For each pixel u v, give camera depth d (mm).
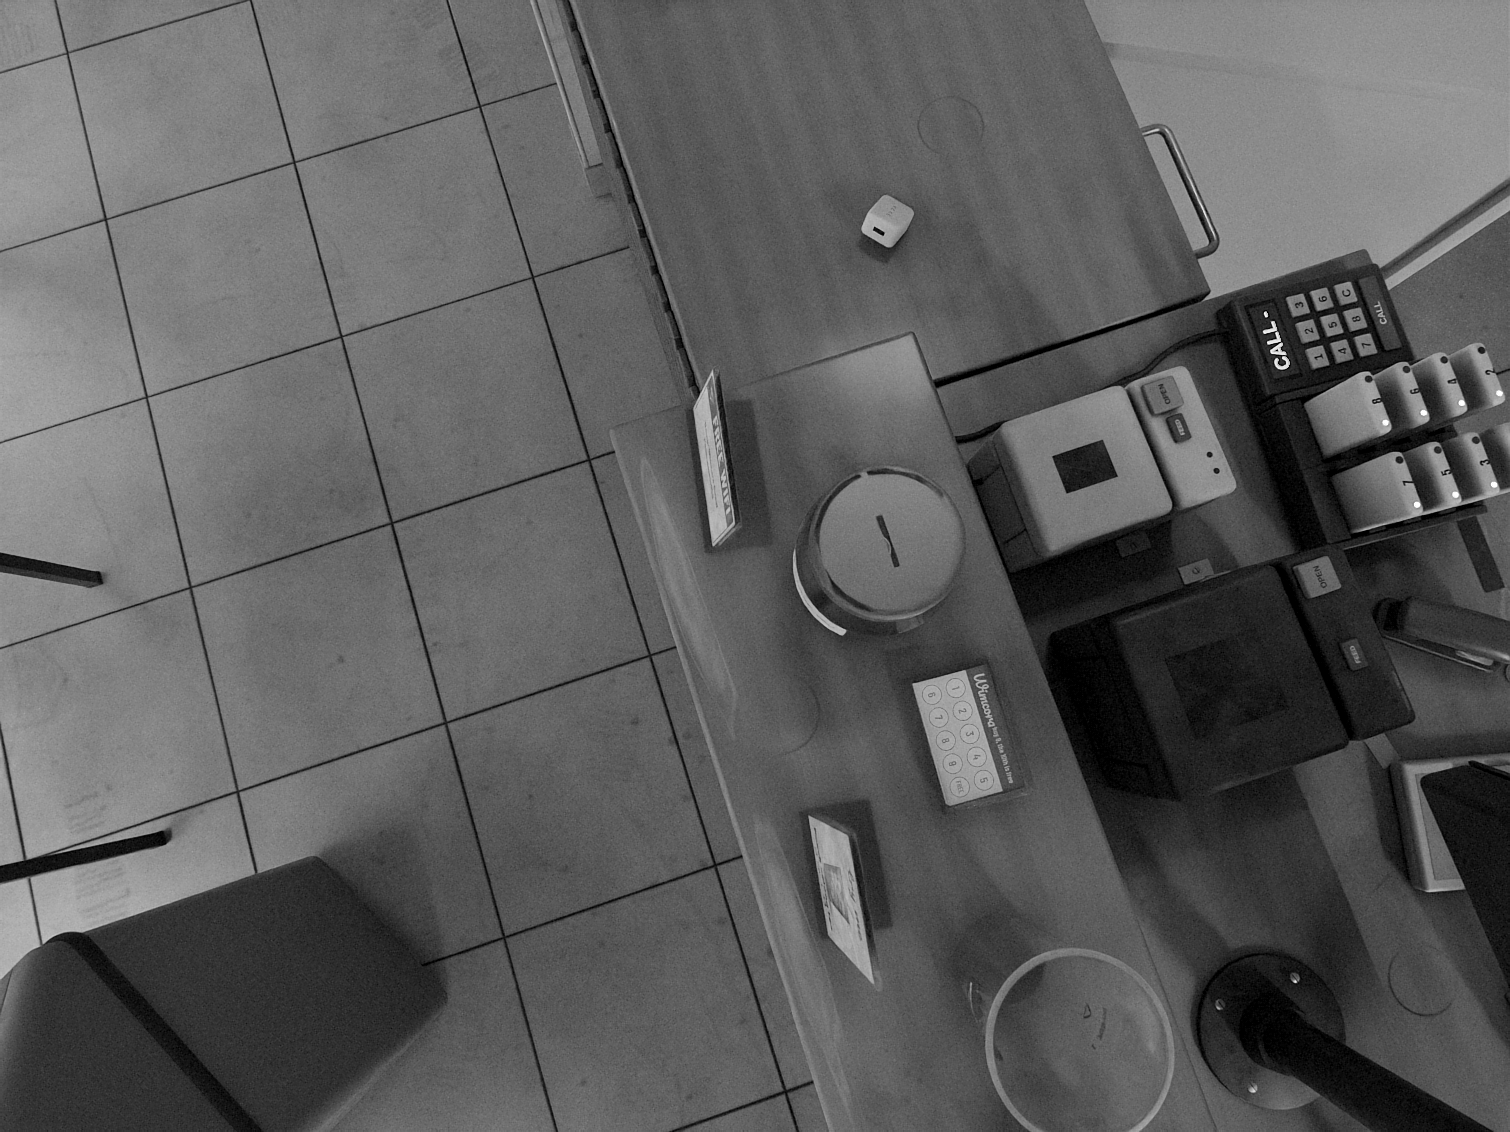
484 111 1926
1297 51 1087
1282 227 1433
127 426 1821
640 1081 1614
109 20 1970
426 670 1736
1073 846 637
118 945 1120
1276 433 838
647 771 1702
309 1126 1127
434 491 1793
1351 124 1190
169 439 1815
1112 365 882
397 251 1877
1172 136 932
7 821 1697
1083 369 882
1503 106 1098
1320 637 695
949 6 947
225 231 1887
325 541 1779
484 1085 1615
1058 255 901
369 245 1879
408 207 1893
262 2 1974
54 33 1966
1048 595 846
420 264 1872
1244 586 695
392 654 1742
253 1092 1095
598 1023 1631
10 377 1840
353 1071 1264
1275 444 844
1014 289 896
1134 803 815
